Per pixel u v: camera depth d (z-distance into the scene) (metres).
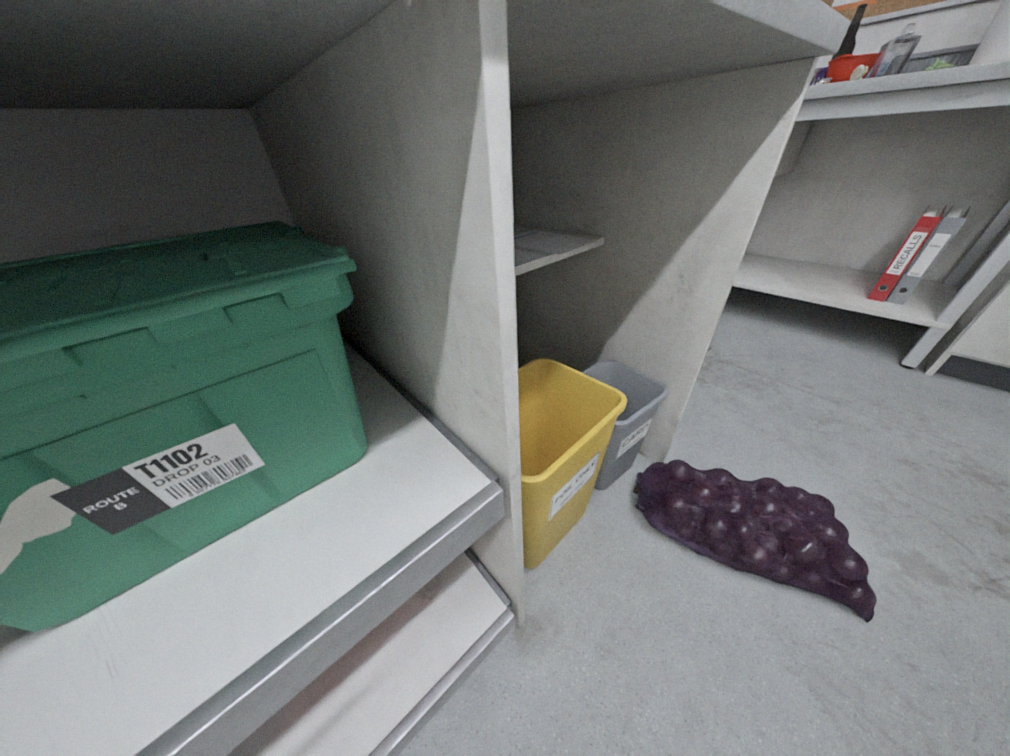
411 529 0.331
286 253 0.290
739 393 1.218
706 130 0.560
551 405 0.811
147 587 0.300
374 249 0.381
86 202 0.467
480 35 0.158
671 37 0.306
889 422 1.060
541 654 0.632
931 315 1.212
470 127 0.188
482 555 0.642
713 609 0.675
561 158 0.784
